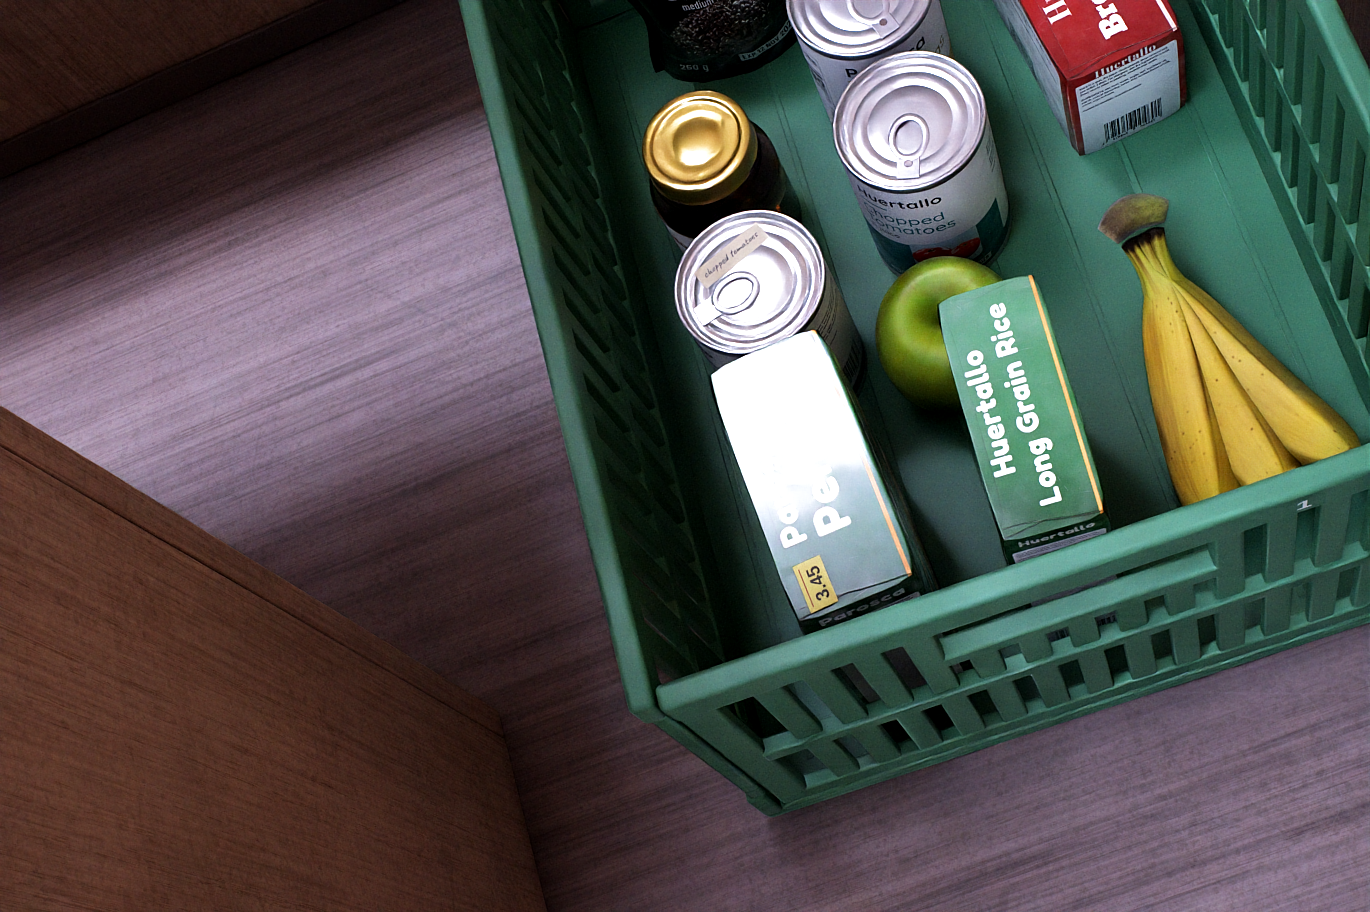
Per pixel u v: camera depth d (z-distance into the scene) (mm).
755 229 908
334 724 759
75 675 574
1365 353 868
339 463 1064
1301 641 877
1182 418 891
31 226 1184
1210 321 902
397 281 1096
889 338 918
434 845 819
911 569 741
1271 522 710
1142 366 944
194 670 654
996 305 792
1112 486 927
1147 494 921
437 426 1055
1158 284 915
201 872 605
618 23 1102
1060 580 694
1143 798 884
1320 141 810
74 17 1098
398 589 1027
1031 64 1000
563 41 1051
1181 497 869
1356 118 729
